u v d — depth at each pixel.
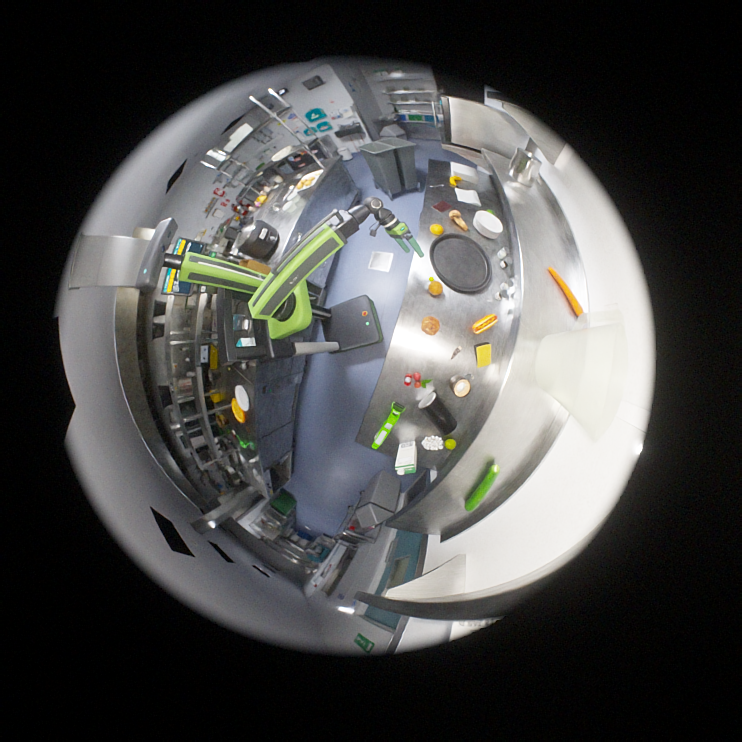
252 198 1.890
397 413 0.700
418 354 0.672
